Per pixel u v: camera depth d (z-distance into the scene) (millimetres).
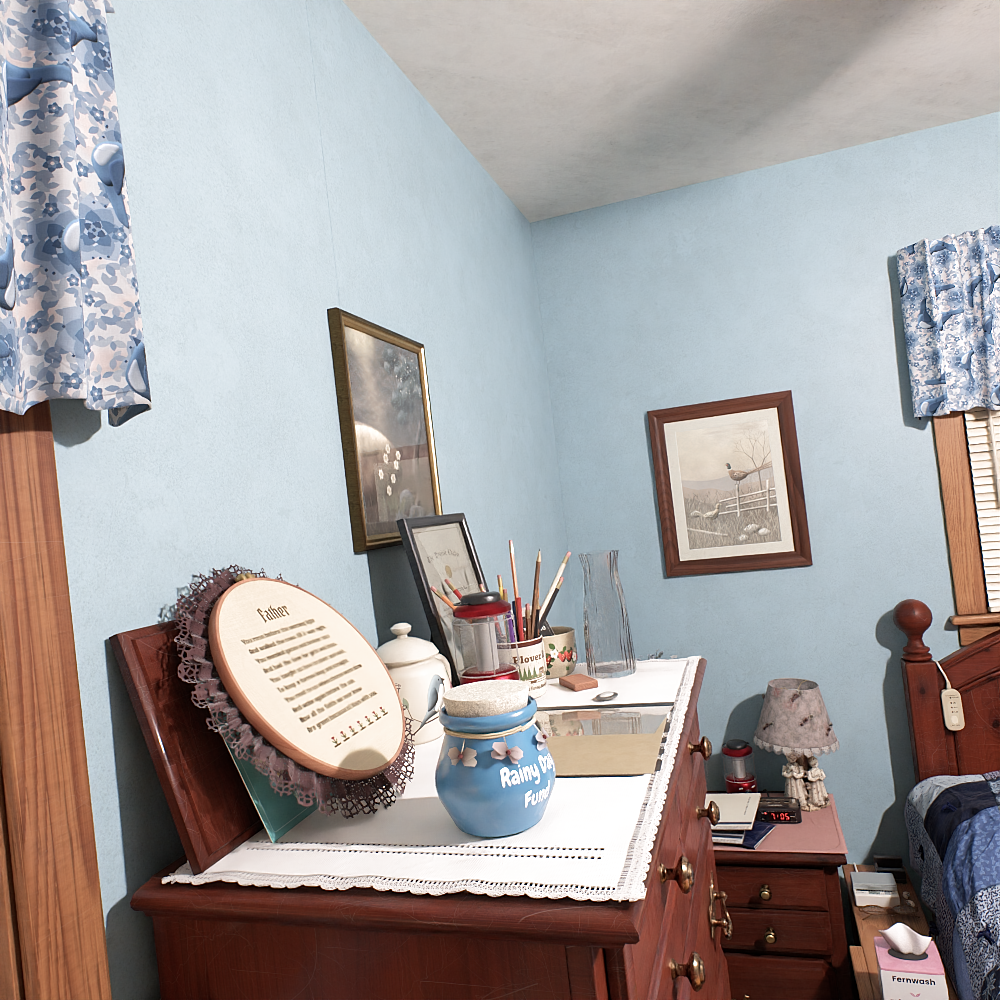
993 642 1999
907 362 2138
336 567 1099
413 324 1468
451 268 1709
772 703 2075
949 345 2035
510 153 1977
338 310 1153
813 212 2206
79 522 690
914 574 2143
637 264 2365
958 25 1629
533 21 1452
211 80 951
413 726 984
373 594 1193
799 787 2074
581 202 2352
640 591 2381
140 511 760
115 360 654
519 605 1157
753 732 2285
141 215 809
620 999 584
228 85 984
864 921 1859
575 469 2438
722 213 2284
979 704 2029
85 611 685
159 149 847
